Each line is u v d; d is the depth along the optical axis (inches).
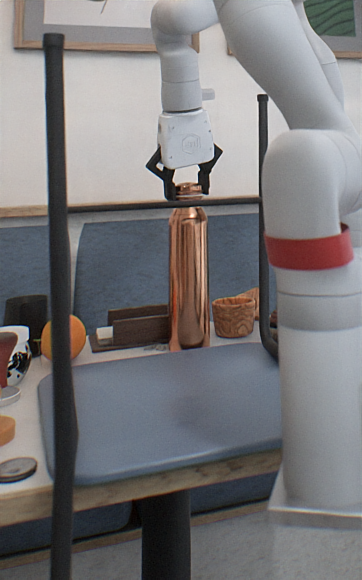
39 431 28.44
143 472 23.71
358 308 21.96
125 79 70.38
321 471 20.41
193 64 42.24
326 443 20.55
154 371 35.20
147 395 31.34
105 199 66.61
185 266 41.25
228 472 25.27
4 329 36.73
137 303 62.26
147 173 68.70
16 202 63.69
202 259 41.83
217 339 43.34
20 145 65.11
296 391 21.35
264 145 43.70
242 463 25.51
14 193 63.83
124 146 68.58
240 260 66.94
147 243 64.43
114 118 68.95
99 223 63.56
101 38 69.99
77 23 69.59
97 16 70.53
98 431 27.07
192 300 40.80
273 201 23.41
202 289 41.35
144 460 24.11
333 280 21.75
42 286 60.03
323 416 20.75
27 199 64.10
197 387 32.26
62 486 21.86
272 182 23.52
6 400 31.93
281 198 23.07
